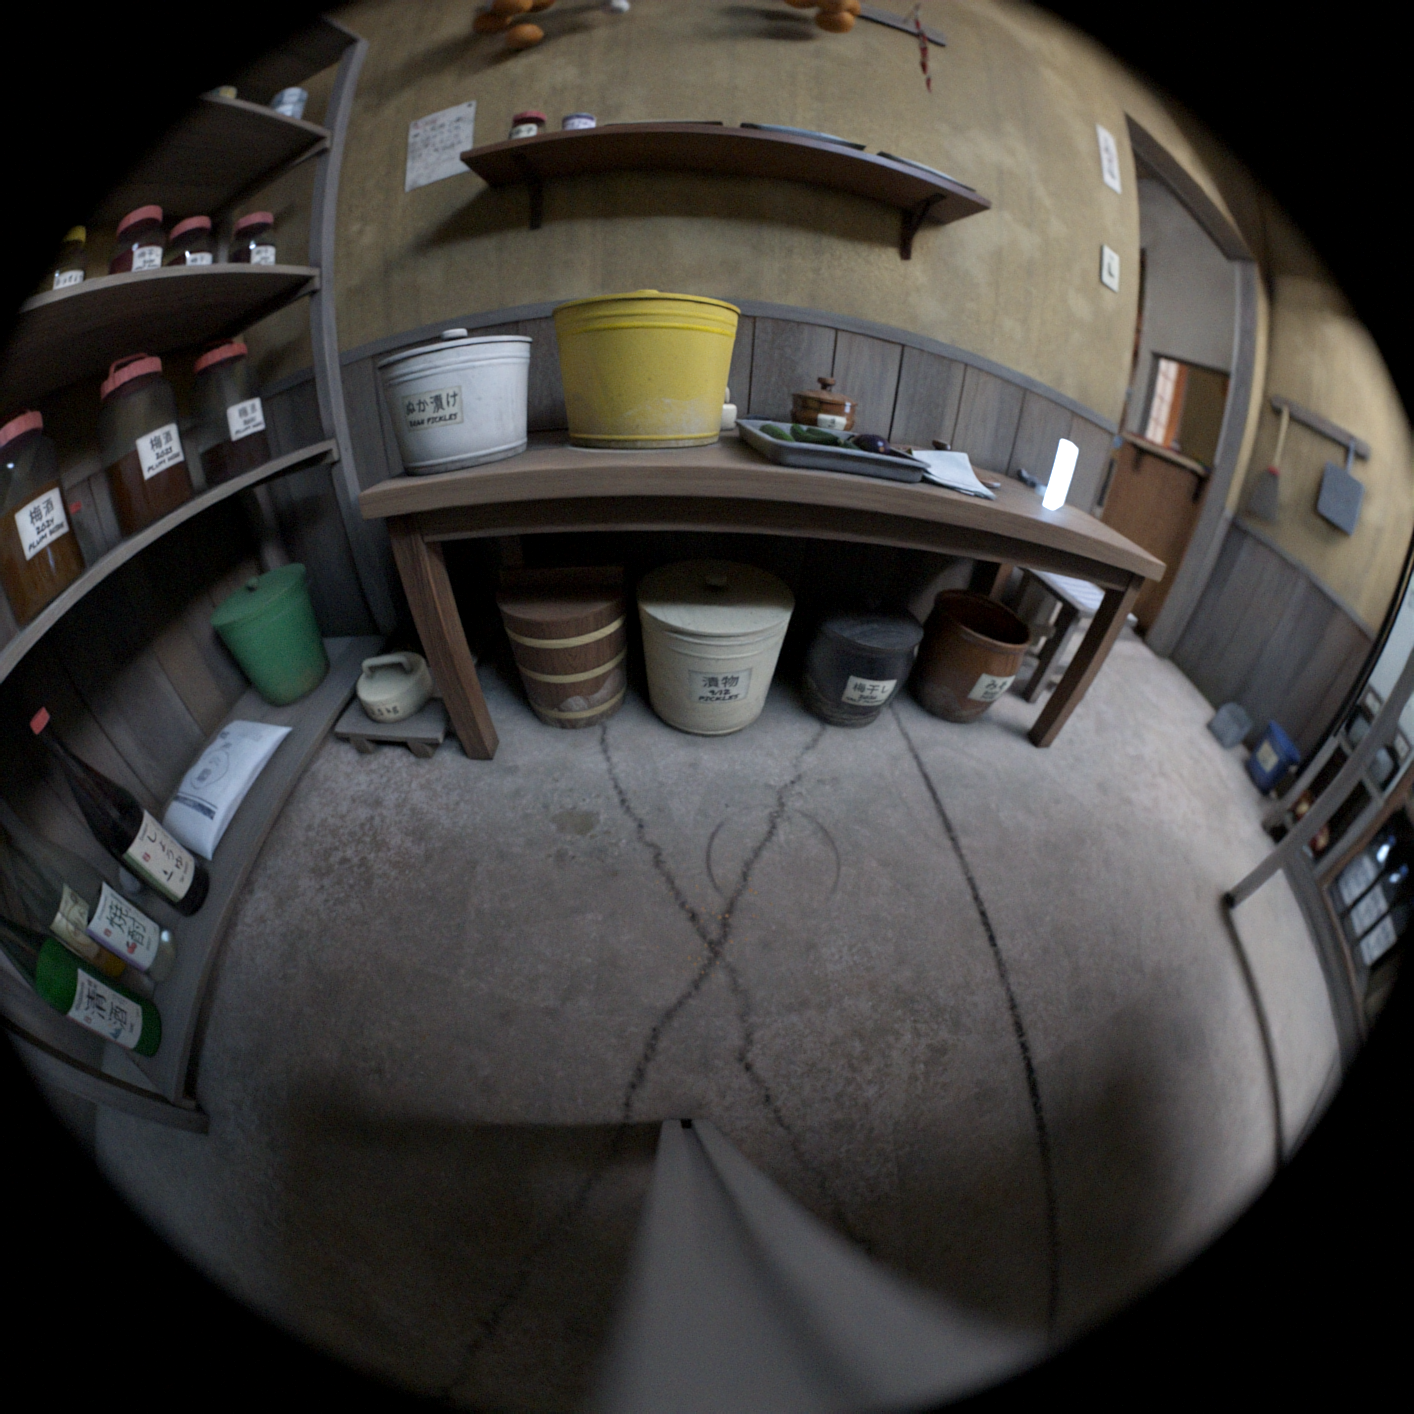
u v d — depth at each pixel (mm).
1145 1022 288
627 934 517
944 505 437
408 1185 197
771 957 495
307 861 520
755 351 674
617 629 724
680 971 480
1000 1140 243
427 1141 255
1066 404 656
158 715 444
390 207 366
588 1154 286
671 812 676
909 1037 391
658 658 724
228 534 616
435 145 284
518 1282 124
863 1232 188
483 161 294
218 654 632
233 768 494
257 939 388
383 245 426
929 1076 344
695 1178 134
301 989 358
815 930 524
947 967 460
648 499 465
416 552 478
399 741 754
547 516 471
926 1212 191
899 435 772
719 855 618
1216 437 1458
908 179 319
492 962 464
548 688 735
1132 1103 192
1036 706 906
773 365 692
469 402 386
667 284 582
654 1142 305
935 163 334
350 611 993
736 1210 74
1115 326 476
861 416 753
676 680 726
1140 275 920
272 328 460
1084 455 737
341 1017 349
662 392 441
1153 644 1209
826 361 681
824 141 293
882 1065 367
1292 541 424
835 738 814
